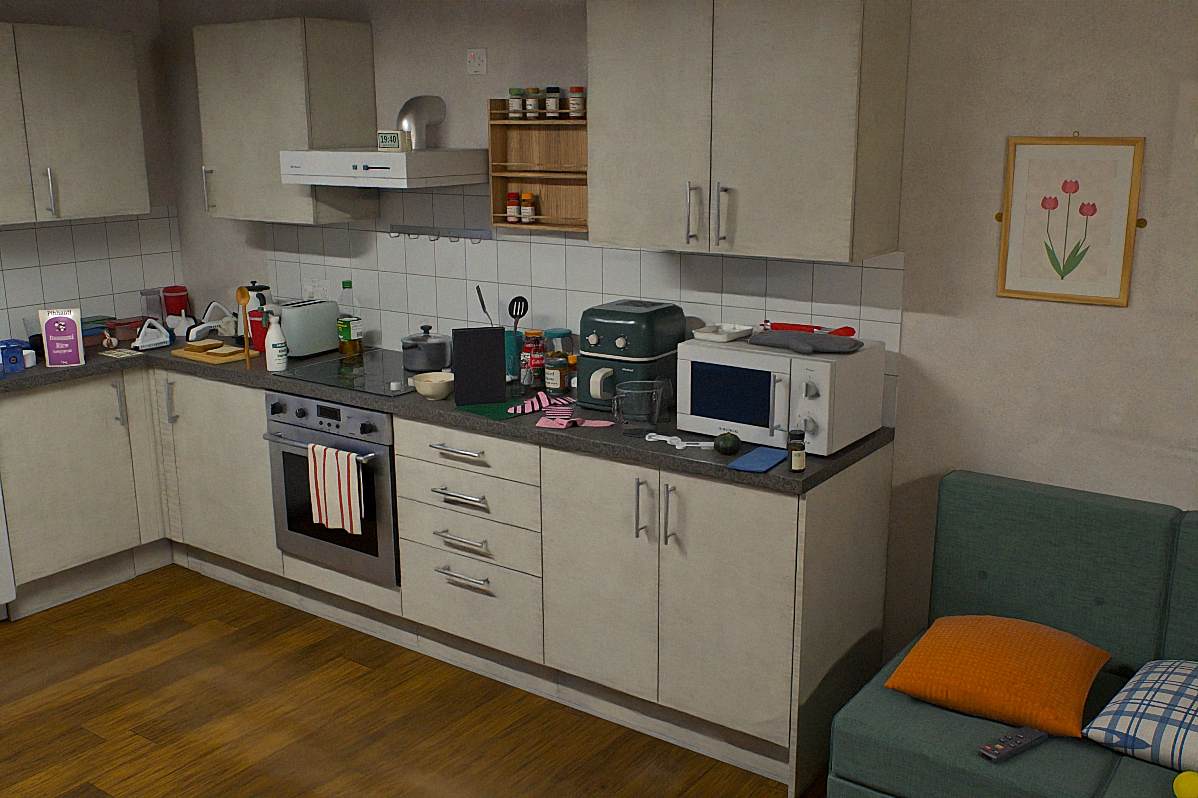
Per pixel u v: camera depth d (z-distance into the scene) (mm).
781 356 2965
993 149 2955
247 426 4091
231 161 4231
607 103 3222
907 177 3101
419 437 3584
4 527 3998
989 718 2569
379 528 3745
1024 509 2884
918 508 3272
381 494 3706
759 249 3035
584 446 3170
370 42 4137
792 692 2960
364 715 3476
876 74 2875
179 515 4459
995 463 3116
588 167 3303
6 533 4007
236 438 4143
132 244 4868
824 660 3064
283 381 3882
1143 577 2745
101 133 4356
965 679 2578
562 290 3857
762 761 3140
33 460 4064
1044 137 2860
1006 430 3080
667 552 3106
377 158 3609
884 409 3264
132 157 4473
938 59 2991
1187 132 2690
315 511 3824
